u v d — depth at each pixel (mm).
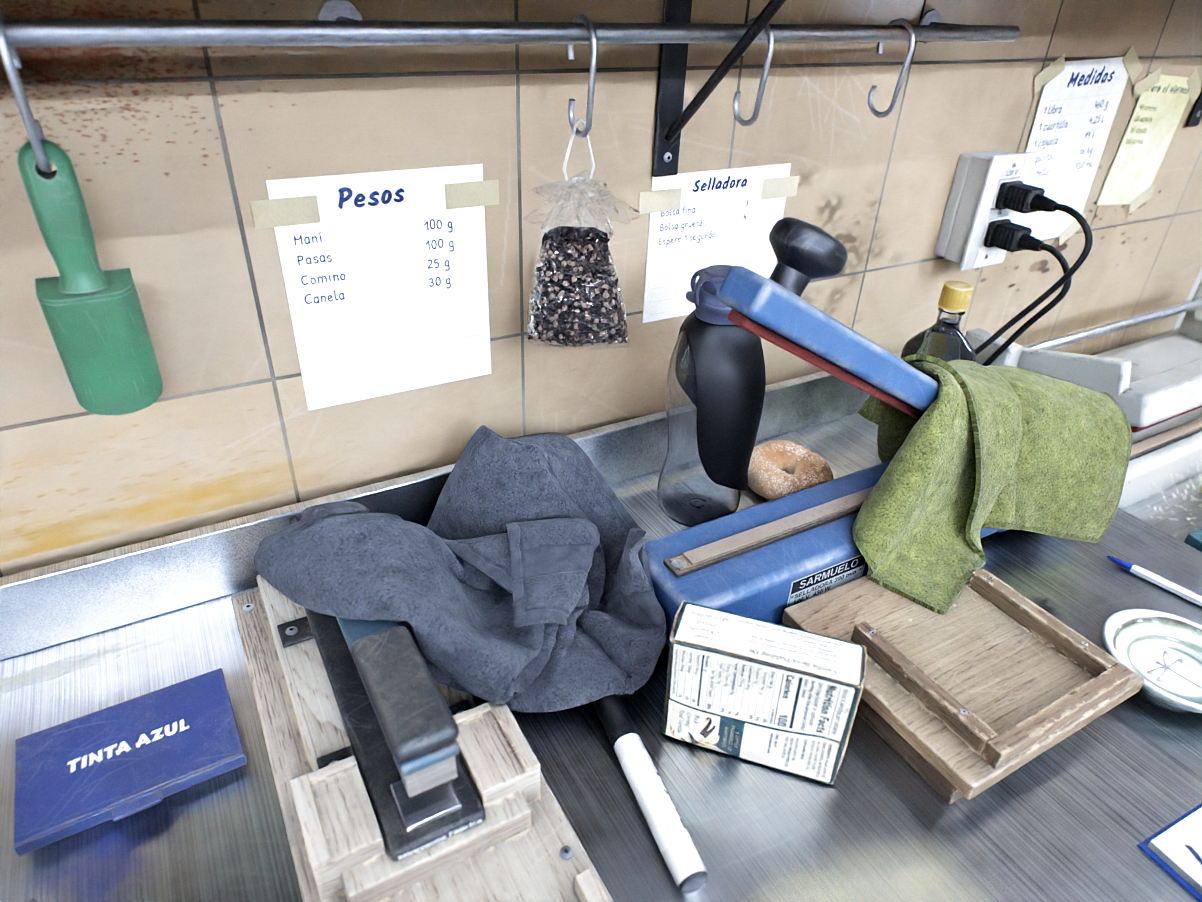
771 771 480
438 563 505
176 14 444
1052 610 614
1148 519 835
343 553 468
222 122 480
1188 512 849
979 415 572
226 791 455
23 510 531
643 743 494
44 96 433
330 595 450
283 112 494
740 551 557
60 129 443
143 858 420
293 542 472
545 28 469
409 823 406
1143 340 1231
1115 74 878
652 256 686
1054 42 809
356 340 588
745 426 626
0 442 504
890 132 756
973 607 556
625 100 605
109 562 535
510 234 611
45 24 358
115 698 509
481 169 573
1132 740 510
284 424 594
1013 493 616
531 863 420
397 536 493
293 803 444
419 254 581
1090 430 648
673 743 495
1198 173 1073
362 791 420
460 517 605
